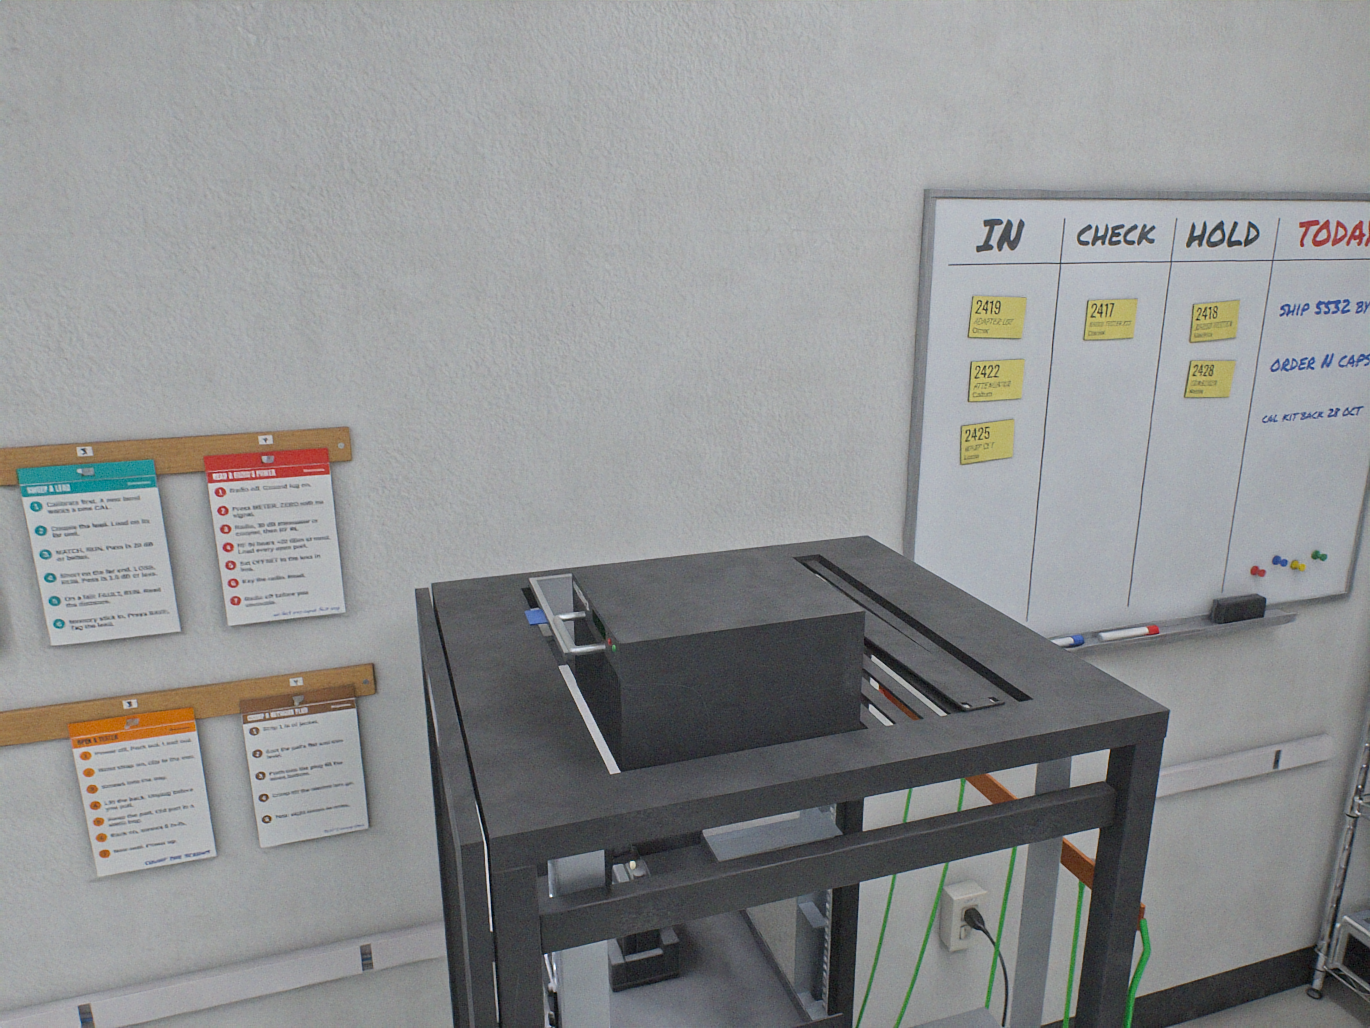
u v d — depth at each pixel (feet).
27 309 3.722
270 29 3.730
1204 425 5.642
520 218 4.196
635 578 3.134
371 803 4.688
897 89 4.572
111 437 3.926
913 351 4.963
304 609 4.292
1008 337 5.062
